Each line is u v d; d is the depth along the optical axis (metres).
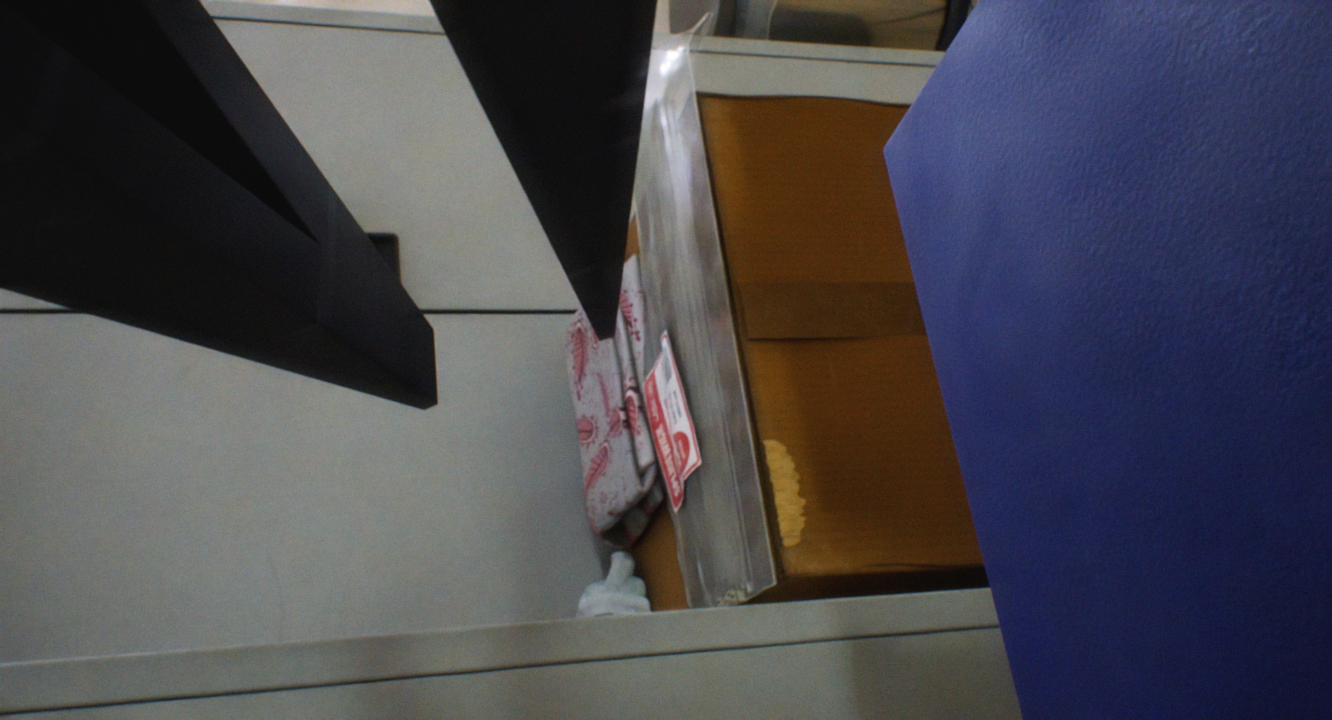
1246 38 0.139
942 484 0.927
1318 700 0.133
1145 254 0.159
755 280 0.966
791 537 0.872
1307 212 0.131
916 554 0.897
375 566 1.253
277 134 0.103
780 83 1.695
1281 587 0.137
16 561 1.166
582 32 0.076
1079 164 0.173
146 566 1.195
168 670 0.610
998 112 0.195
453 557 1.278
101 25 0.092
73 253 0.082
